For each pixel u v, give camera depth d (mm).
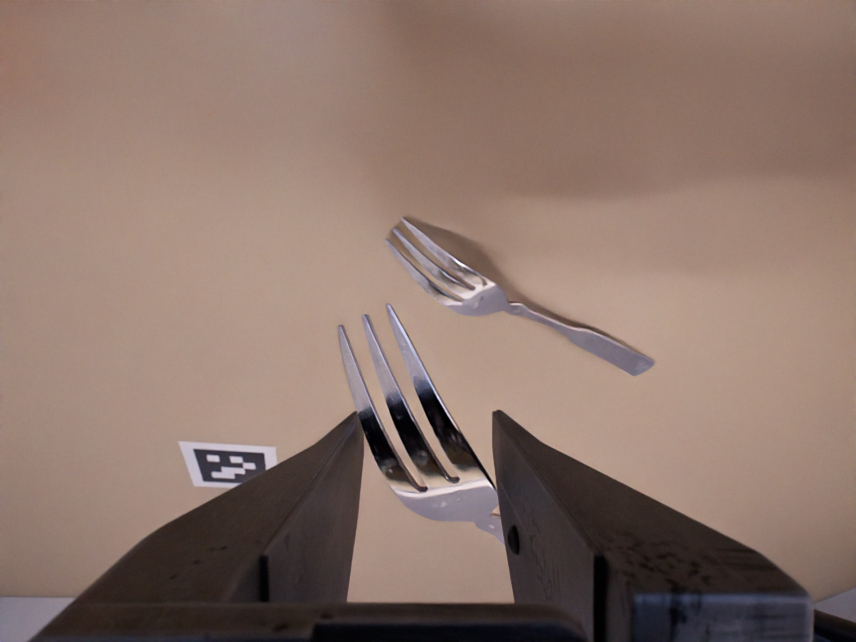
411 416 117
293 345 285
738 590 52
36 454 365
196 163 204
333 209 221
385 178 210
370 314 268
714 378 315
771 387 323
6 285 248
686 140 201
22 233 227
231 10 165
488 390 320
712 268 250
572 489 78
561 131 197
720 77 184
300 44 173
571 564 68
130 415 332
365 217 224
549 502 78
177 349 285
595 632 61
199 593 53
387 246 236
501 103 189
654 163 208
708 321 277
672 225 230
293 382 310
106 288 251
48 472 384
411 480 122
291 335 279
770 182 215
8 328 270
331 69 179
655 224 230
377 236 232
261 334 278
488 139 199
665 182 214
